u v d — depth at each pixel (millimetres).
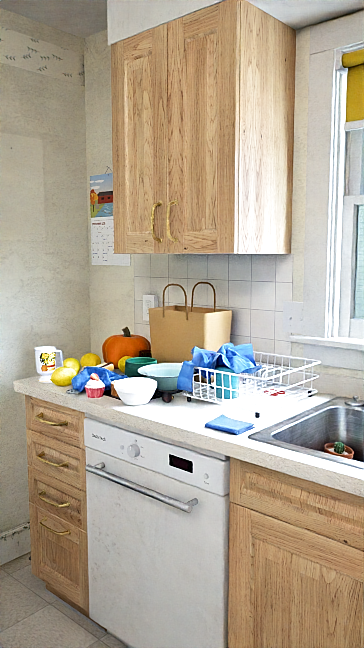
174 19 1777
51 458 2038
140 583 1739
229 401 1712
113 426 1766
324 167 1824
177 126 1806
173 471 1587
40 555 2156
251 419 1601
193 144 1771
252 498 1427
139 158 1938
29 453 2135
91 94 2591
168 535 1632
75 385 1913
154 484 1652
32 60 2395
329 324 1884
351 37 1723
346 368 1840
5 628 2046
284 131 1858
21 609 2155
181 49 1765
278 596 1402
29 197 2440
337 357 1858
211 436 1453
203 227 1782
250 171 1728
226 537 1498
